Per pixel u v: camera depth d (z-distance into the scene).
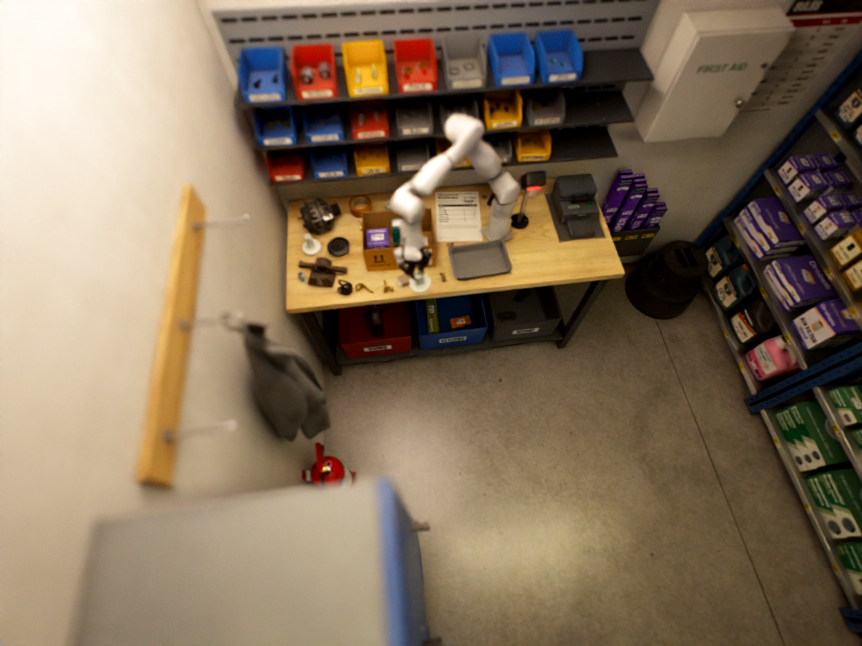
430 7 1.486
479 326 2.689
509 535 2.345
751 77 1.743
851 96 1.935
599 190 2.435
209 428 0.913
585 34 1.641
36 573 0.600
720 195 2.623
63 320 0.698
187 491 1.006
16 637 0.562
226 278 1.371
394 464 2.493
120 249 0.862
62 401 0.678
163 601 0.665
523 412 2.647
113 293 0.826
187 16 1.301
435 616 2.175
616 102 1.841
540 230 2.133
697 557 2.322
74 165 0.761
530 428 2.605
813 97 2.071
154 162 1.024
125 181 0.903
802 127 2.138
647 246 2.744
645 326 2.930
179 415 0.973
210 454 1.137
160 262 1.001
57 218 0.709
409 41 1.568
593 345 2.857
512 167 2.195
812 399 2.711
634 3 1.567
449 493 2.431
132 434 0.835
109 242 0.831
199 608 0.662
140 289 0.913
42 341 0.653
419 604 1.420
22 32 0.681
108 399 0.780
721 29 1.579
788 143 2.221
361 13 1.471
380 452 2.520
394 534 0.721
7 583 0.558
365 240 2.001
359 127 1.728
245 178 1.660
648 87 1.889
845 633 2.188
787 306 2.371
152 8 1.097
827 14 1.717
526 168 2.214
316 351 2.588
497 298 2.825
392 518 0.727
